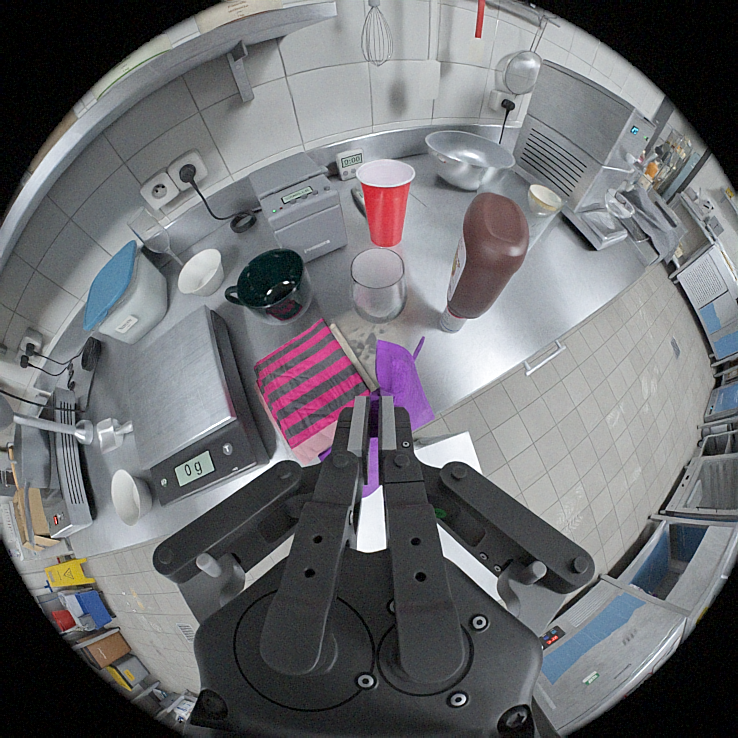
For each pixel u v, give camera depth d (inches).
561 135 12.58
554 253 18.14
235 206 19.64
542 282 17.27
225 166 15.89
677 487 37.74
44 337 13.02
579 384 49.71
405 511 2.30
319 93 12.88
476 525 2.94
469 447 21.31
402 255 18.22
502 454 46.98
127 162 8.90
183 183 13.88
